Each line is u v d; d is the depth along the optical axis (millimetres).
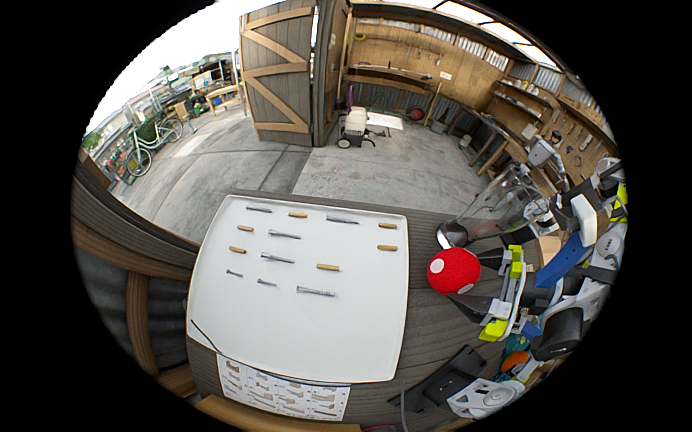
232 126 1953
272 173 1338
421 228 255
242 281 171
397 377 101
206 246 186
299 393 70
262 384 69
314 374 101
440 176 1572
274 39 430
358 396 74
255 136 1725
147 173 1215
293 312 159
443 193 1419
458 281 140
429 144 2000
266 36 380
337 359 122
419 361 120
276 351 118
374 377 101
